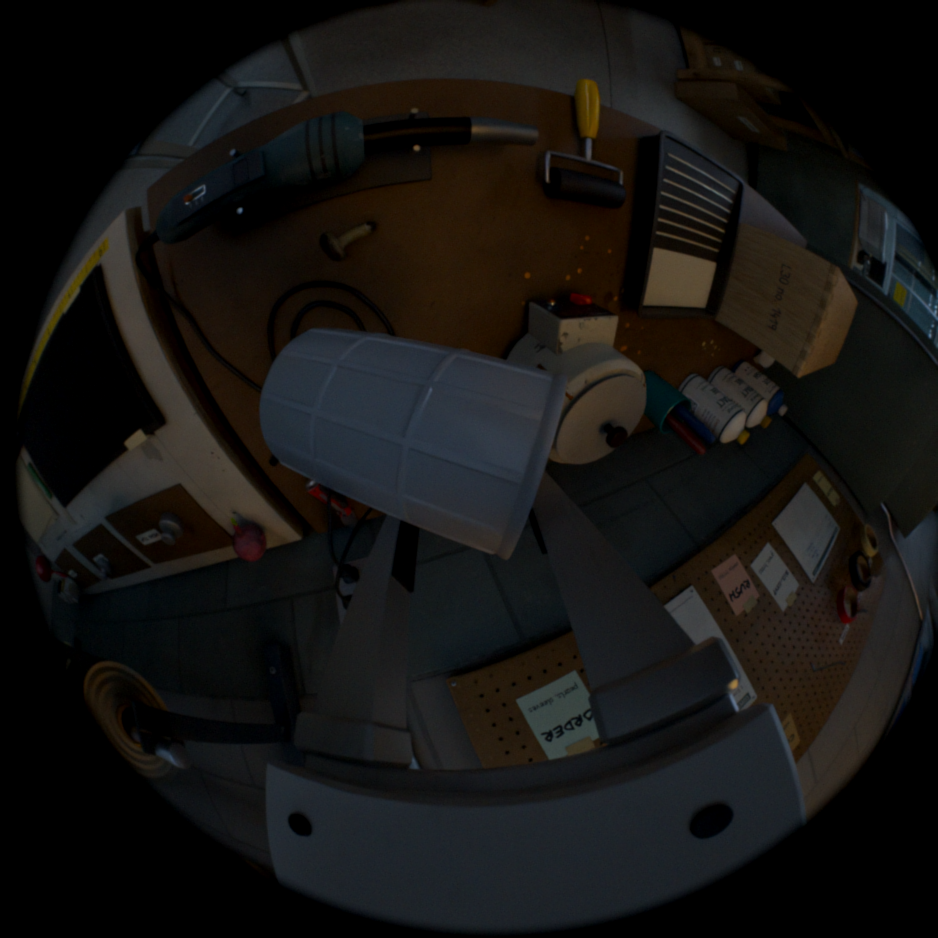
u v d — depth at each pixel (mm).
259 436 337
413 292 301
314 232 204
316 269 234
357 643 64
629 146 209
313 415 81
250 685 311
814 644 276
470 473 77
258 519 435
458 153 192
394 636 71
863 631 219
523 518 77
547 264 329
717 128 540
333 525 528
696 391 595
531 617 445
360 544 540
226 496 370
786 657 286
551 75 404
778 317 332
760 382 608
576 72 382
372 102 111
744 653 324
